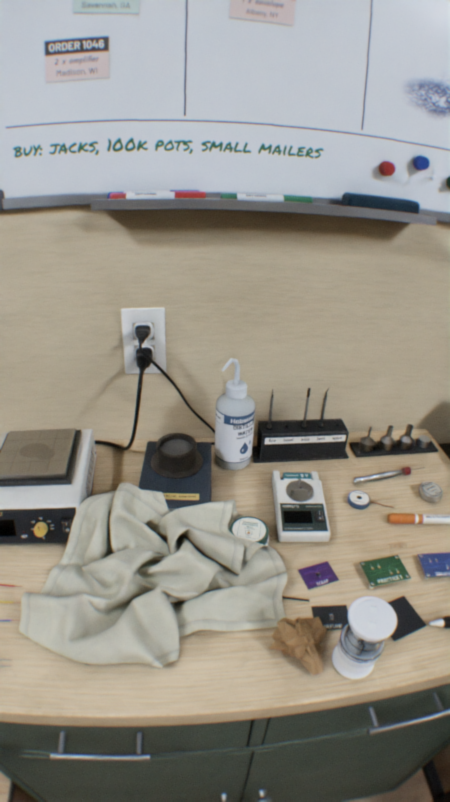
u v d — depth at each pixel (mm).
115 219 619
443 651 450
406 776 781
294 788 682
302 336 750
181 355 742
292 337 749
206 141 570
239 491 688
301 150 590
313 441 741
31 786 572
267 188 613
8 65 479
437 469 750
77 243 628
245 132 570
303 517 610
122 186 587
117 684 410
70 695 393
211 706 398
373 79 544
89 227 619
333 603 514
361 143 591
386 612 404
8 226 599
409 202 597
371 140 590
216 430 711
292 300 716
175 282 679
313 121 570
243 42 506
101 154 561
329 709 474
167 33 490
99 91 517
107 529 554
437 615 494
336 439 745
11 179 558
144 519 570
